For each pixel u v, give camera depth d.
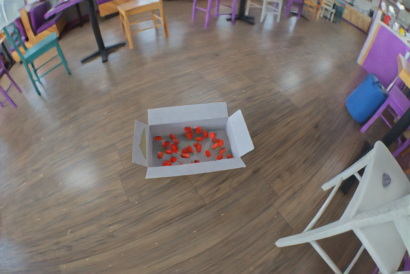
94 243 0.579
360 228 0.259
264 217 0.708
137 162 0.706
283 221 0.689
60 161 0.819
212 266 0.572
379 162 0.372
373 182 0.332
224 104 0.926
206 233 0.666
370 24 4.150
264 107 1.126
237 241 0.643
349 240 0.567
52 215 0.612
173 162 0.870
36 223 0.551
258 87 1.250
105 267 0.514
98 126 0.991
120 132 0.970
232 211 0.730
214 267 0.569
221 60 1.455
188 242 0.638
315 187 0.786
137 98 1.144
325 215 0.684
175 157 0.848
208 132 0.987
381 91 0.783
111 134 0.959
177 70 1.344
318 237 0.391
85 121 1.013
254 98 1.174
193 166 0.735
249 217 0.711
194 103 1.124
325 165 0.866
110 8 2.344
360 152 0.915
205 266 0.571
